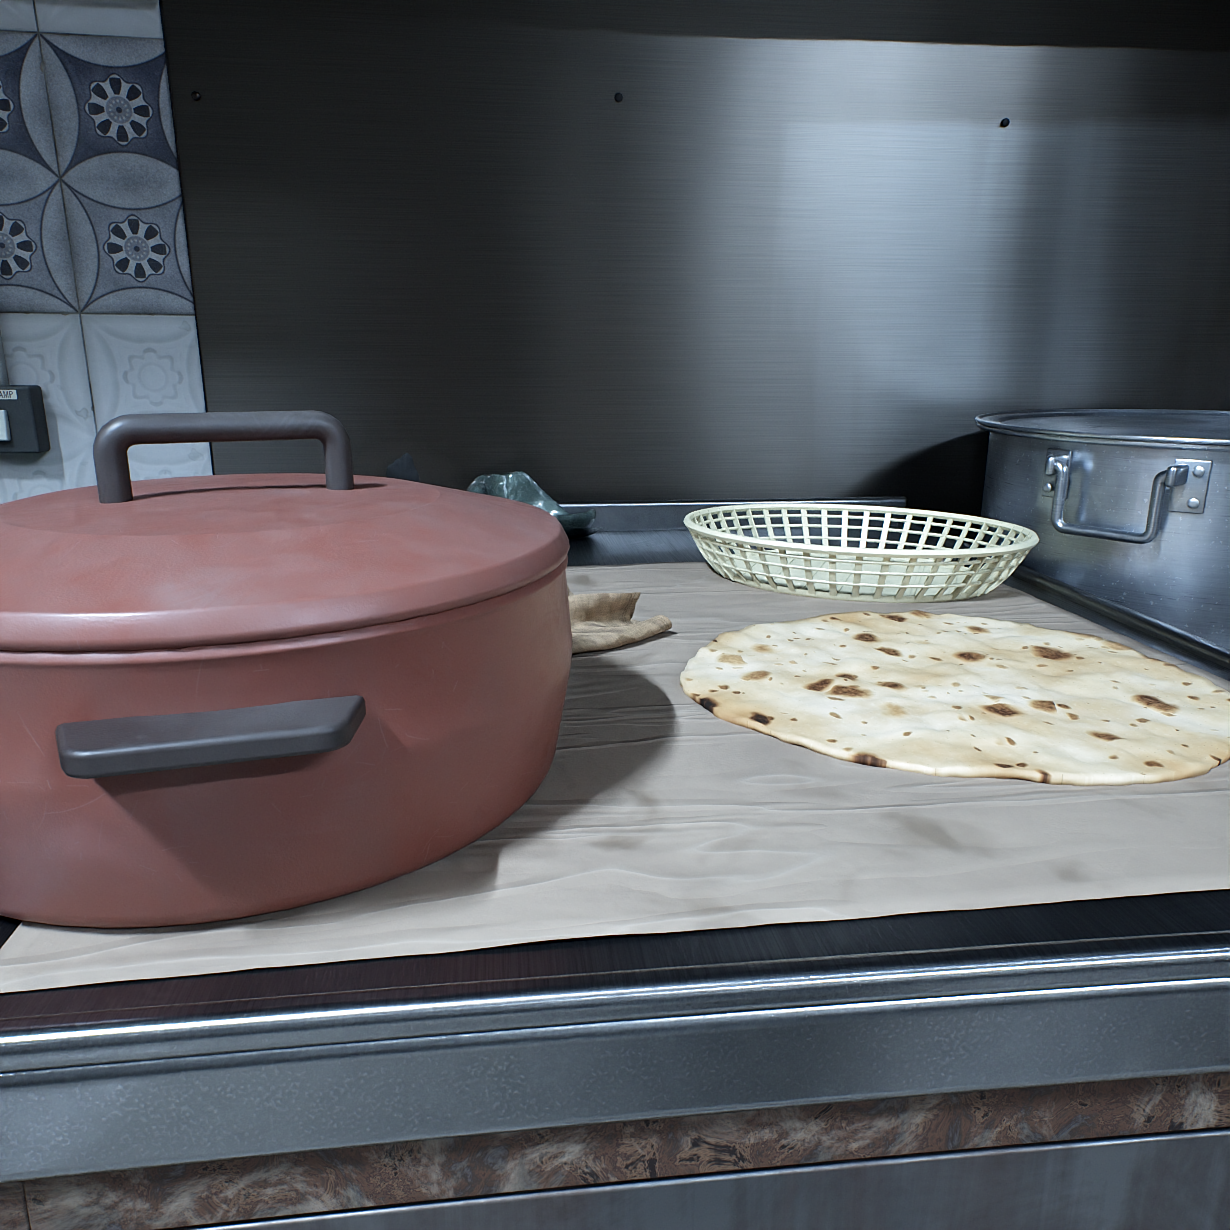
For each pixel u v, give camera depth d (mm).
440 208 1193
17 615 349
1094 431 1020
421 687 403
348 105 1152
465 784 435
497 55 1156
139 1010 336
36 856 375
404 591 391
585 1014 346
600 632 766
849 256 1271
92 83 1121
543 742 493
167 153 1148
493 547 450
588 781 535
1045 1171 401
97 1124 333
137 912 386
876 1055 365
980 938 396
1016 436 1044
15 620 349
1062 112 1254
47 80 1115
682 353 1275
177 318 1196
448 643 410
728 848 464
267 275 1191
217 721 353
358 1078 341
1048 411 1316
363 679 386
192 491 511
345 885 411
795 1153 383
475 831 453
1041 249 1298
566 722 619
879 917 410
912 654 748
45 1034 326
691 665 721
